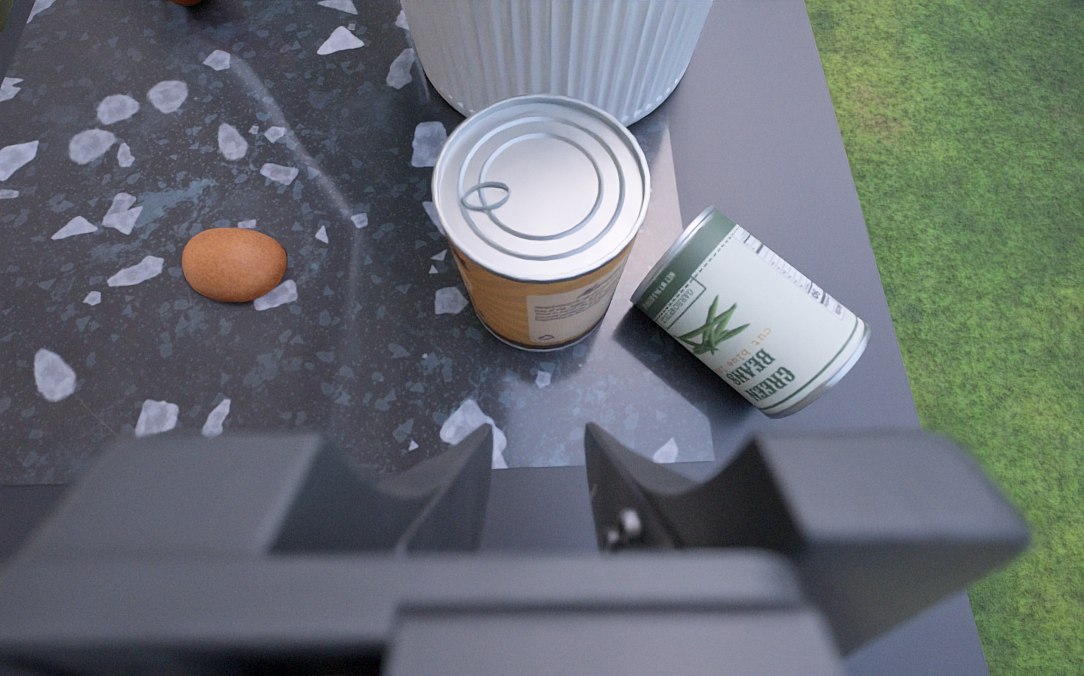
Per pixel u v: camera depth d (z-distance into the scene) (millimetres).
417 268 333
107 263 333
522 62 293
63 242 338
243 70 387
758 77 387
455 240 205
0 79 385
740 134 370
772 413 266
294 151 363
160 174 356
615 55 290
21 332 317
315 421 300
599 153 223
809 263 336
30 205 347
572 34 270
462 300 325
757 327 244
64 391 305
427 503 78
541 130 227
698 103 379
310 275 331
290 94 379
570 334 288
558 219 212
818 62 392
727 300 247
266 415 301
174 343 315
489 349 315
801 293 246
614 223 212
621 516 84
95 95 379
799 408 248
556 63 291
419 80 384
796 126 372
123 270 332
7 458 292
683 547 63
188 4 398
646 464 100
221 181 354
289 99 378
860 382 310
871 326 322
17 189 352
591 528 282
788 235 343
